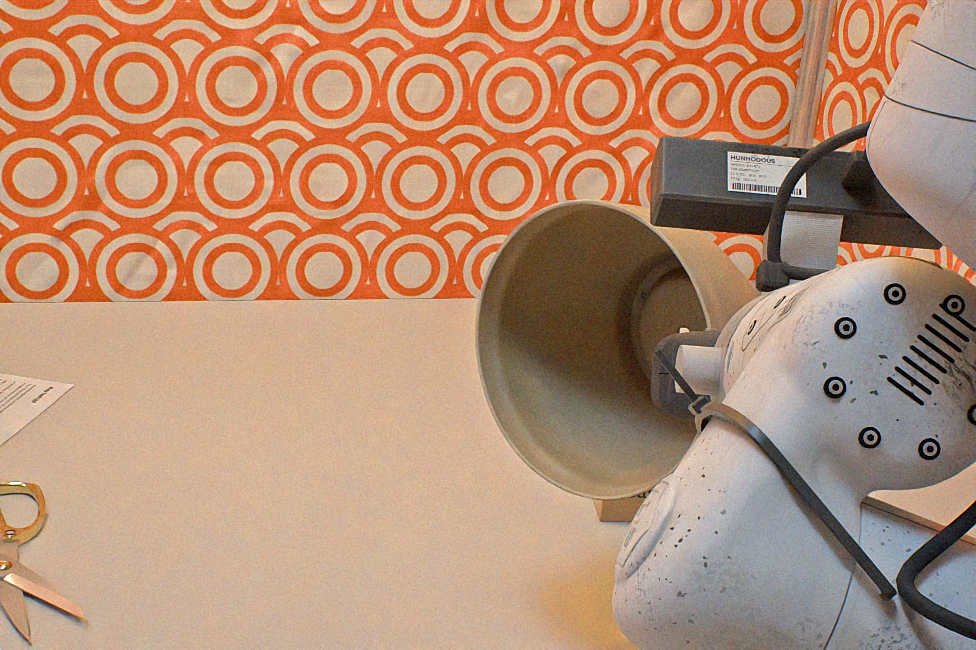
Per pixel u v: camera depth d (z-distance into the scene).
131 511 0.967
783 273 0.559
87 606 0.853
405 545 0.956
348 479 1.040
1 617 0.834
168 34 1.270
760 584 0.422
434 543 0.962
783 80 1.452
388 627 0.860
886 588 0.417
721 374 0.534
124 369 1.195
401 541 0.960
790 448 0.429
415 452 1.093
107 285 1.339
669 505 0.442
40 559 0.899
